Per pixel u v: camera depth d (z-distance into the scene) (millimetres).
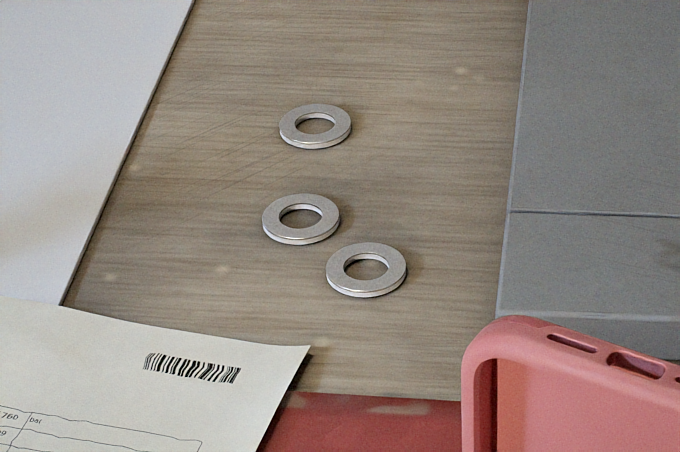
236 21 842
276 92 790
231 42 827
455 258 688
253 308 671
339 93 787
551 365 399
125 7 853
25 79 806
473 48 811
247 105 783
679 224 664
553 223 669
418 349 647
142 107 781
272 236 703
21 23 847
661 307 627
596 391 411
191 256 699
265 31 833
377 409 621
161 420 622
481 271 681
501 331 407
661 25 779
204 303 675
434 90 784
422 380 633
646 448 412
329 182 733
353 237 703
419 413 618
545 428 427
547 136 715
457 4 843
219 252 700
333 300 672
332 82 794
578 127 719
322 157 748
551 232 665
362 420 617
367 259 691
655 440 409
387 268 686
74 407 631
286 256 695
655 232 661
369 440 609
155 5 853
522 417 429
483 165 737
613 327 627
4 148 762
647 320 624
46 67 813
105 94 792
